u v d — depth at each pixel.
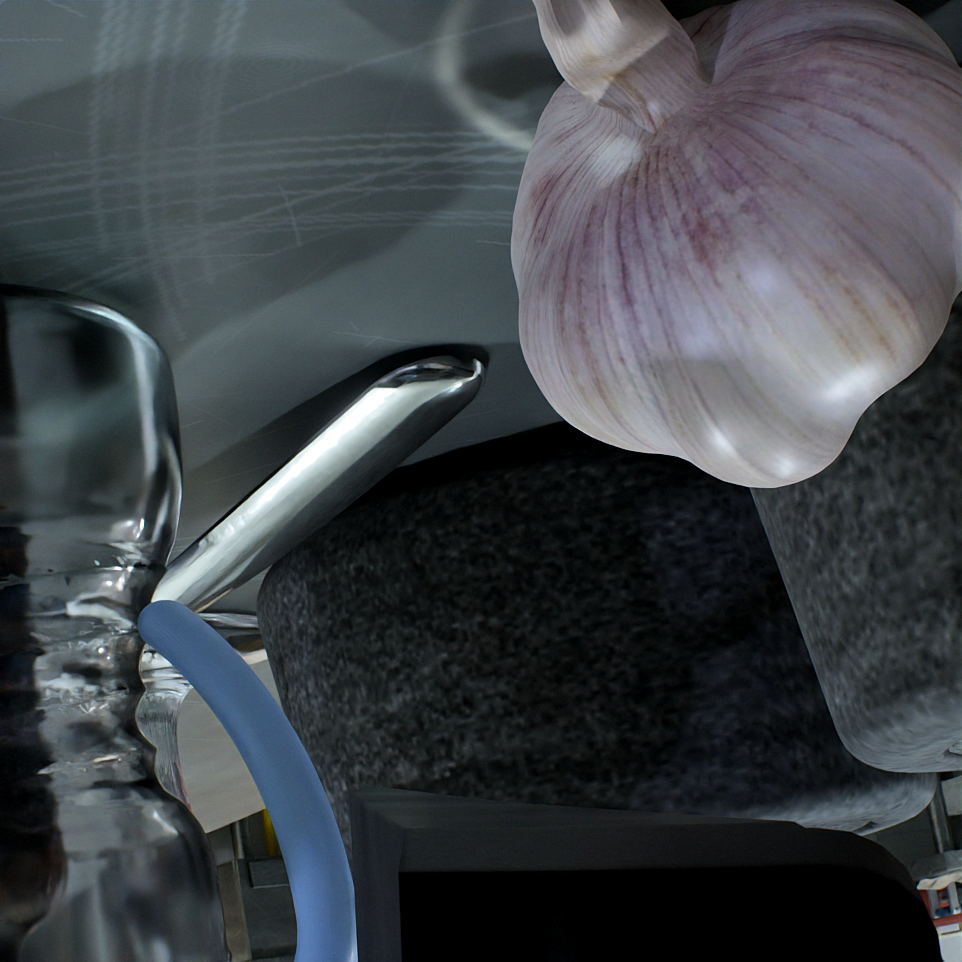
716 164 0.178
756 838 0.103
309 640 0.366
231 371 0.289
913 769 0.280
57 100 0.200
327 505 0.320
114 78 0.198
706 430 0.184
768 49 0.186
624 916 0.100
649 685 0.335
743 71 0.186
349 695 0.358
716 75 0.189
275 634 0.380
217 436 0.317
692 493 0.342
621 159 0.189
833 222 0.174
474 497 0.344
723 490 0.344
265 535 0.324
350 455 0.307
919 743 0.248
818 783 0.339
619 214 0.184
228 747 0.622
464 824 0.109
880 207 0.176
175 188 0.226
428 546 0.346
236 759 0.649
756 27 0.190
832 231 0.174
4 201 0.221
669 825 0.105
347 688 0.358
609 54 0.180
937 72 0.181
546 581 0.339
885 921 0.100
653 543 0.339
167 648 0.228
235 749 0.628
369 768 0.355
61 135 0.208
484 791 0.339
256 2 0.188
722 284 0.177
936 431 0.228
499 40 0.204
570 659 0.336
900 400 0.232
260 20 0.192
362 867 0.150
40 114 0.203
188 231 0.238
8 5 0.180
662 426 0.188
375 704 0.353
